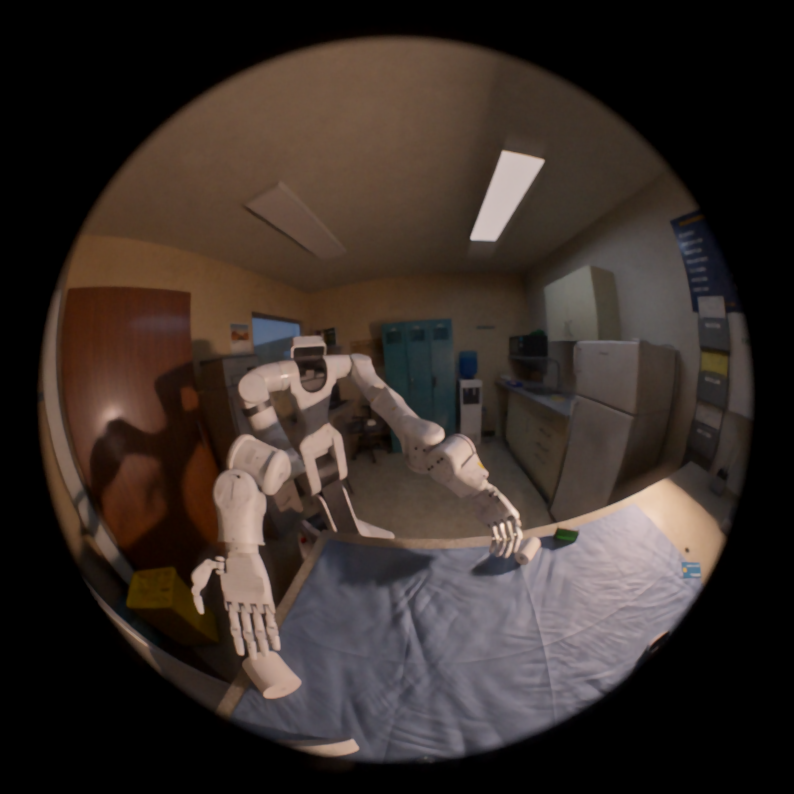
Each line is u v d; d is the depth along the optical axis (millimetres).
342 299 3015
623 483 652
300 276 2285
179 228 594
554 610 173
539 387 2214
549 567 271
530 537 340
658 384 505
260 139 313
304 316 2998
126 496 398
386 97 236
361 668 140
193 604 391
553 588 220
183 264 895
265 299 2077
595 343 845
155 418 723
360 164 706
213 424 1168
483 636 178
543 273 1967
